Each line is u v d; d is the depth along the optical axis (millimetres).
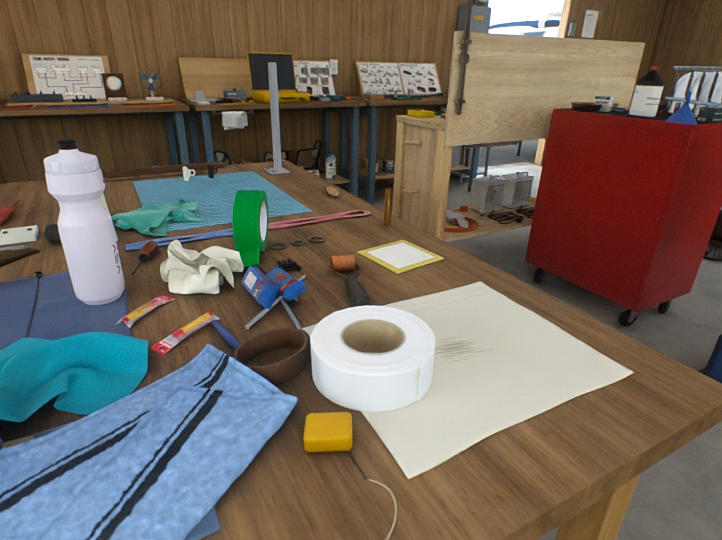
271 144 4032
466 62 2065
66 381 520
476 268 903
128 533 369
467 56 2056
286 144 4098
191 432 480
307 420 485
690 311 2411
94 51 3181
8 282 803
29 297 756
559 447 484
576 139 2234
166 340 644
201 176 1553
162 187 1412
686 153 1826
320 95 3715
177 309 732
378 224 1136
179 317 710
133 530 371
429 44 4418
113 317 703
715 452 1527
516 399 549
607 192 2145
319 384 551
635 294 2117
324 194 1380
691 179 1920
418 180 2494
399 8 4137
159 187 1411
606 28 5485
